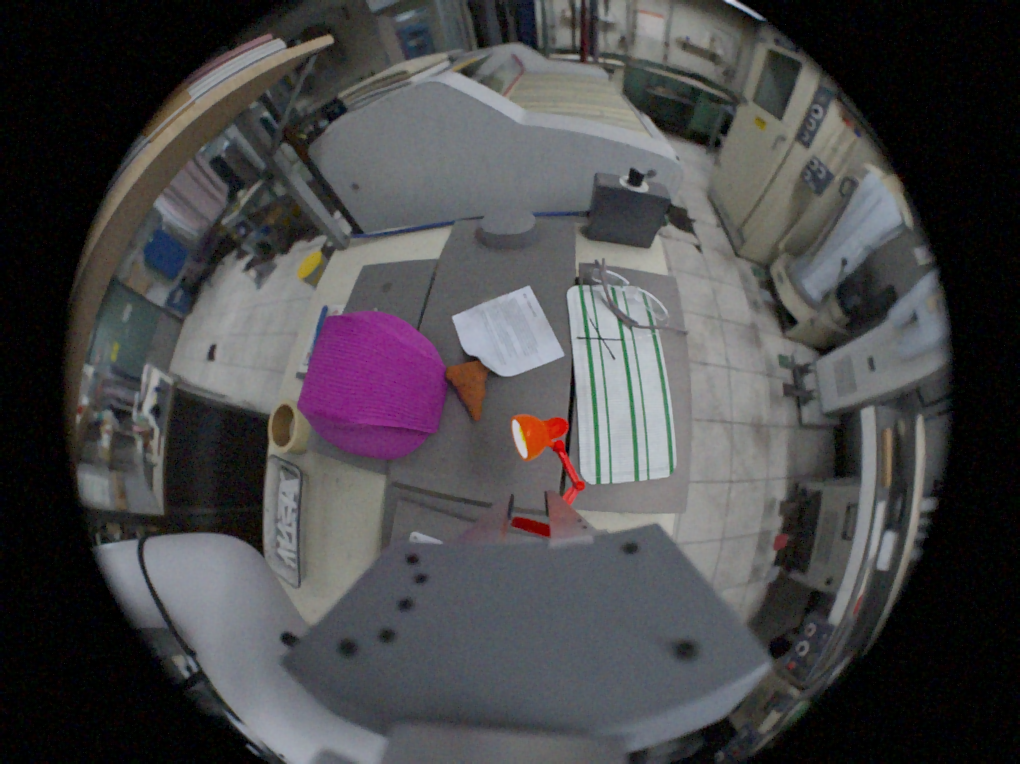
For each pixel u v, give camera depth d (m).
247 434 1.127
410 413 0.271
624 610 0.053
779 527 0.888
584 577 0.073
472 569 0.085
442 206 0.539
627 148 0.325
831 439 0.928
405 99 0.259
